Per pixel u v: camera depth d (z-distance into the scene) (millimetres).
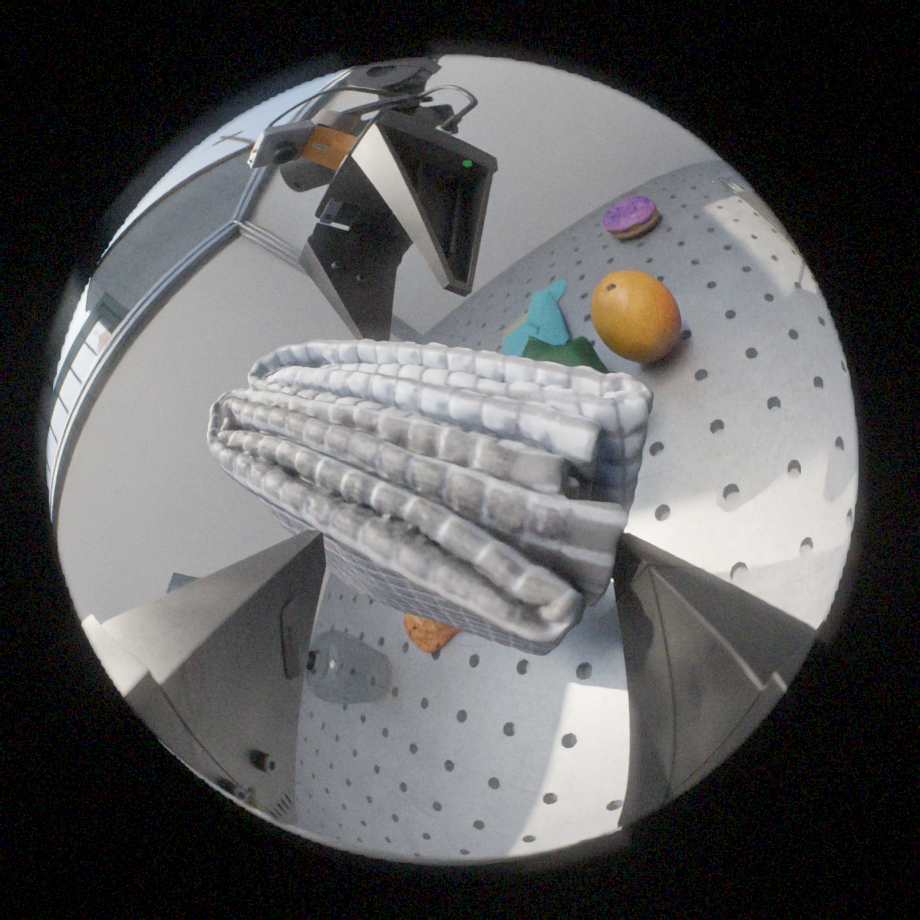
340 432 108
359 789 250
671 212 323
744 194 171
